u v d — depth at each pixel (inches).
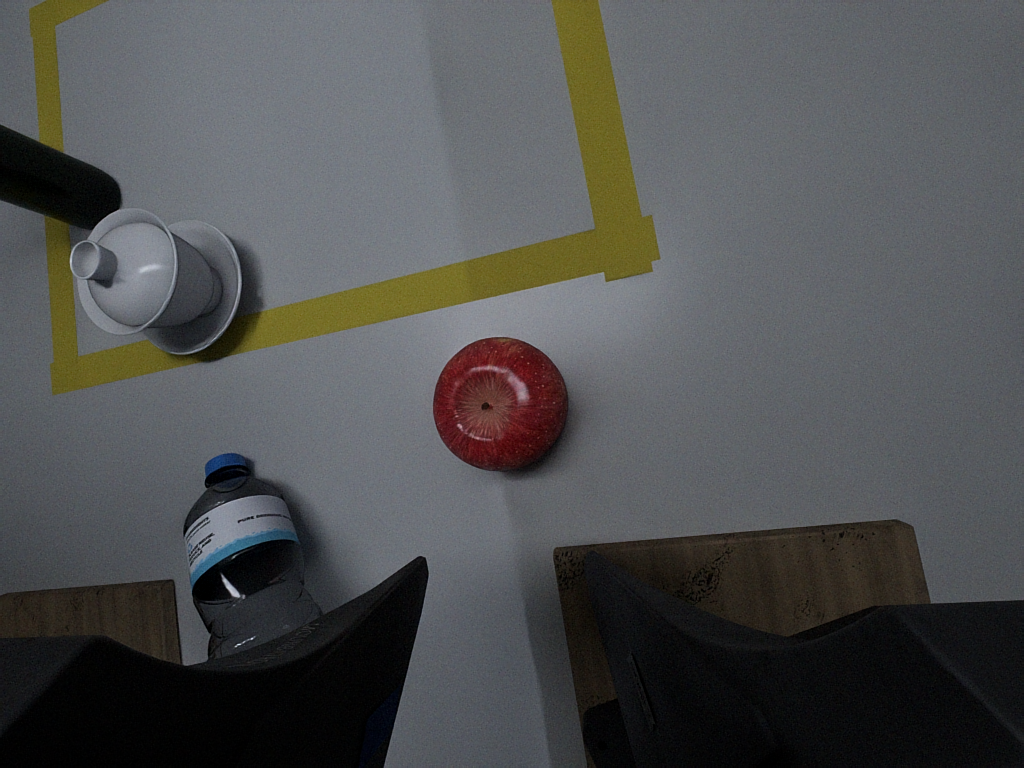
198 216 12.61
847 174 8.74
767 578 8.35
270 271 11.93
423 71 11.08
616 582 3.96
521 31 10.50
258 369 11.90
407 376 10.84
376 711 3.36
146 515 12.61
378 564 10.82
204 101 12.73
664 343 9.43
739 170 9.22
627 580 3.90
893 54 8.63
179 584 12.23
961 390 8.15
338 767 2.69
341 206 11.49
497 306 10.36
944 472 8.16
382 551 10.81
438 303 10.71
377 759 3.44
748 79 9.25
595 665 9.03
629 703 3.72
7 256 14.44
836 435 8.60
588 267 9.88
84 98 13.89
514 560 10.01
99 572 12.95
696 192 9.40
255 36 12.38
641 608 3.31
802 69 9.01
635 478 9.46
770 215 9.04
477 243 10.54
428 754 10.31
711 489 9.09
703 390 9.21
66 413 13.52
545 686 9.73
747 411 8.99
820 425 8.67
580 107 10.06
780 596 8.28
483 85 10.67
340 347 11.32
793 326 8.85
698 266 9.33
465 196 10.67
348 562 11.01
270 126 12.13
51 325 13.81
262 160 12.15
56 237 13.92
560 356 9.95
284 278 11.82
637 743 3.55
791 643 2.17
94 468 13.16
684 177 9.47
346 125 11.55
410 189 11.03
